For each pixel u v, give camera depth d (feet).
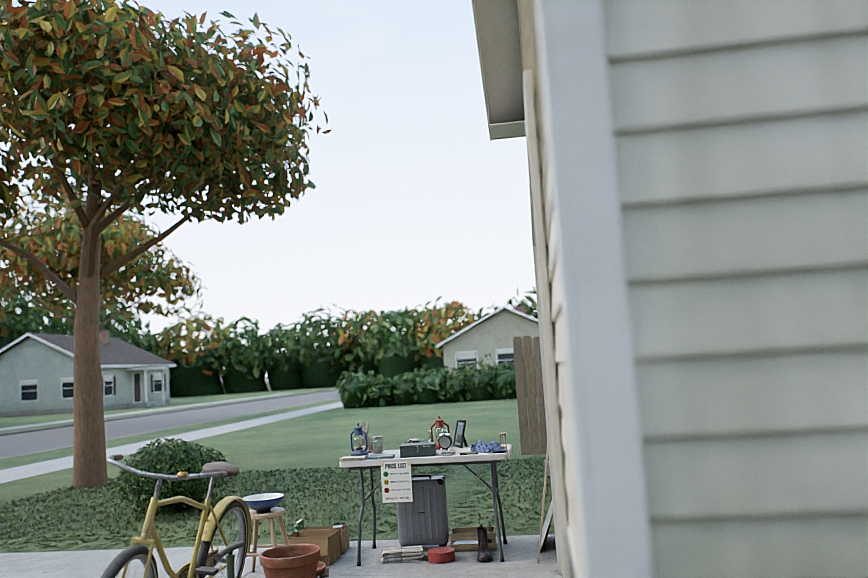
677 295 3.635
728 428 3.523
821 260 3.536
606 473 3.560
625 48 3.761
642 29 3.767
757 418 3.513
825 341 3.500
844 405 3.469
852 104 3.583
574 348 3.635
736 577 3.463
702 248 3.626
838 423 3.458
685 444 3.569
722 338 3.569
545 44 3.797
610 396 3.591
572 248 3.682
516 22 18.423
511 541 18.873
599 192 3.690
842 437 3.476
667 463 3.565
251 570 17.474
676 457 3.564
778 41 3.690
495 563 16.879
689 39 3.722
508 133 21.383
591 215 3.684
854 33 3.643
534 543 18.511
